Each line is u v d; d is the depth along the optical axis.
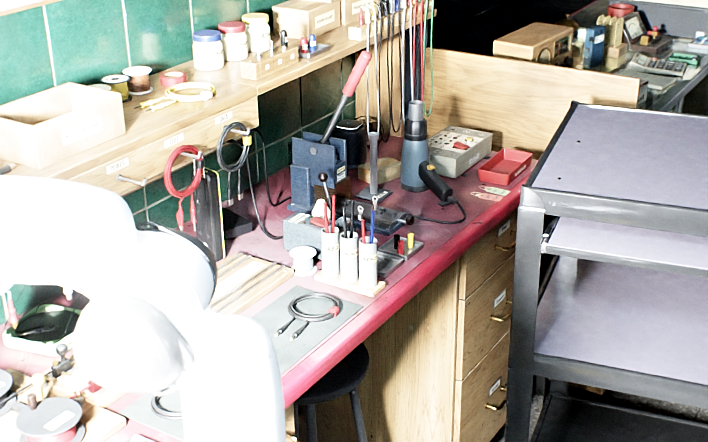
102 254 0.977
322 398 2.116
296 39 2.343
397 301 1.990
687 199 1.901
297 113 2.608
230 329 1.026
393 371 2.582
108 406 1.658
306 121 2.653
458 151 2.541
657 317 2.246
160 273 1.003
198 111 1.877
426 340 2.482
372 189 2.420
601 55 3.162
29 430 1.505
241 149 2.434
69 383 1.692
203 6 2.197
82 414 1.612
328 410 2.772
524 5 7.921
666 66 3.092
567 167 2.055
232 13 2.288
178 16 2.136
